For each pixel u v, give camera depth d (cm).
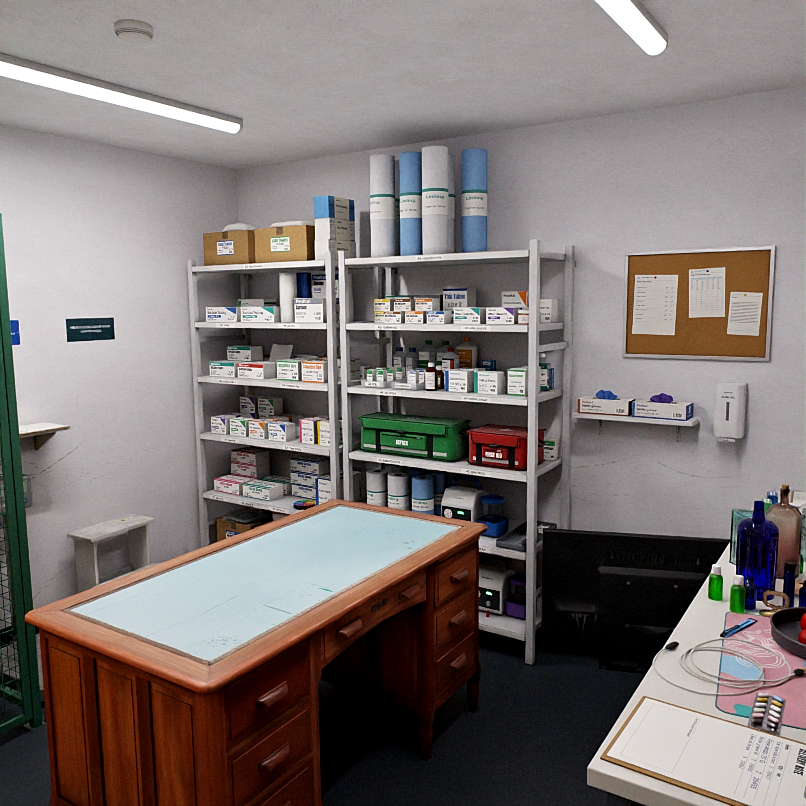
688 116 315.6
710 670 148.7
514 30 228.1
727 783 113.3
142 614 208.8
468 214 350.3
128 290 401.5
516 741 276.2
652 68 267.4
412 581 246.6
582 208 345.2
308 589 225.7
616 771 117.2
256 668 182.0
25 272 352.9
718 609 177.7
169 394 429.0
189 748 178.6
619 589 328.6
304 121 340.2
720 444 323.8
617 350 343.9
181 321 433.1
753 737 125.0
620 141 332.2
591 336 349.9
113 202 390.5
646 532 346.3
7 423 271.0
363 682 277.0
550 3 207.6
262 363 417.4
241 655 183.3
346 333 369.3
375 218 361.5
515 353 372.3
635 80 281.8
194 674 174.2
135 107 290.3
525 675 324.6
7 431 271.2
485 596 355.1
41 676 312.4
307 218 435.2
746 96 302.8
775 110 297.7
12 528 275.0
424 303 363.0
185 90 288.6
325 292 402.7
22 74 250.1
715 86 291.0
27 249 353.0
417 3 206.6
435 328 339.8
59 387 371.1
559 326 344.8
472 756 267.4
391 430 365.4
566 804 241.4
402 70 266.5
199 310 443.9
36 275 357.6
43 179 357.6
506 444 332.4
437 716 293.3
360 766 262.3
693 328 323.5
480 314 336.7
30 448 360.3
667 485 338.4
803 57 256.9
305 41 235.7
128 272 400.8
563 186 348.9
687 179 318.7
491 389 335.9
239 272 441.0
